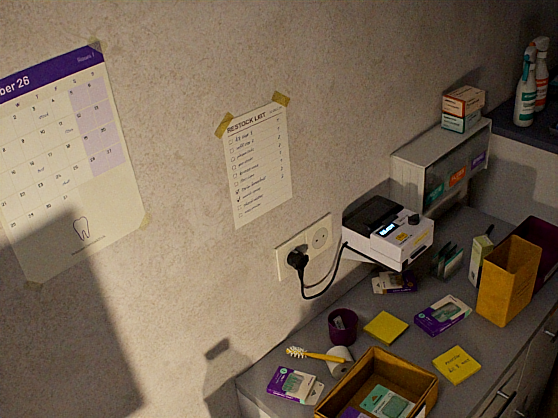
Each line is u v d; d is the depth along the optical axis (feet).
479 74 4.899
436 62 4.299
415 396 3.569
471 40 4.586
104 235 2.688
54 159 2.357
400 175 4.273
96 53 2.320
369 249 3.943
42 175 2.341
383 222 3.926
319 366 3.891
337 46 3.413
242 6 2.791
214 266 3.331
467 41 4.543
